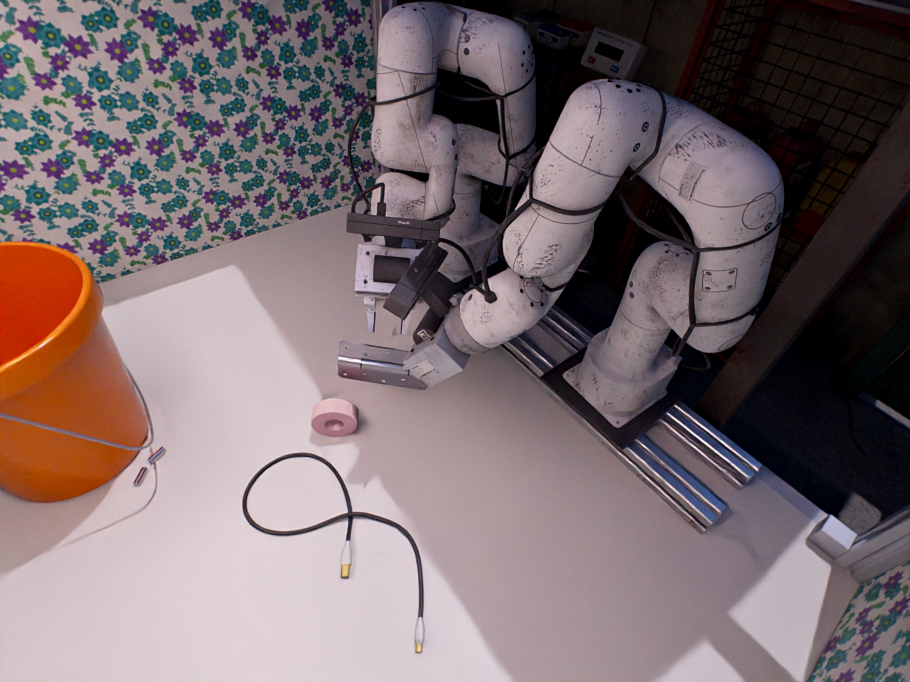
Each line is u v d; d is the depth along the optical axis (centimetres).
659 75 217.0
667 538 67.7
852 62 161.7
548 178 44.9
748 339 81.0
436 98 272.0
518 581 62.1
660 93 42.6
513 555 64.4
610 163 42.6
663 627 59.6
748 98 191.8
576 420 80.4
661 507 70.9
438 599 59.9
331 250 108.4
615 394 73.2
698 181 40.5
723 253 42.6
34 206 80.8
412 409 79.8
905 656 44.5
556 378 80.9
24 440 53.1
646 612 60.7
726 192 39.0
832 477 165.2
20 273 61.7
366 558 62.7
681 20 200.0
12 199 78.4
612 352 72.0
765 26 174.5
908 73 151.7
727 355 195.7
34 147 76.3
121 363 64.7
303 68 95.8
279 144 101.8
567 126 42.4
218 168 96.7
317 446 73.6
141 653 53.5
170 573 59.5
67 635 54.0
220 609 57.2
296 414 77.3
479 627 58.1
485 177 82.5
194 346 85.6
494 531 66.5
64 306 65.4
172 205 95.2
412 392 82.2
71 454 59.0
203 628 55.7
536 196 46.4
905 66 151.6
